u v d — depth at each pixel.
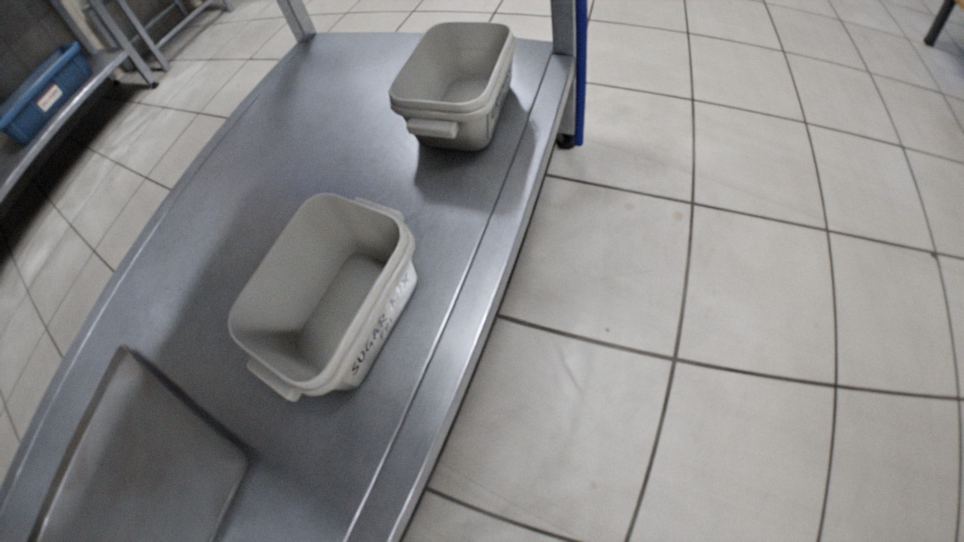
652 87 0.881
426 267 0.448
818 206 0.592
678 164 0.734
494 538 0.413
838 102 0.725
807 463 0.352
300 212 0.408
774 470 0.366
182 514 0.290
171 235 0.566
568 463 0.462
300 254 0.415
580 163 0.789
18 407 0.622
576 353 0.564
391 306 0.377
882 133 0.637
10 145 1.175
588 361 0.552
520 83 0.611
